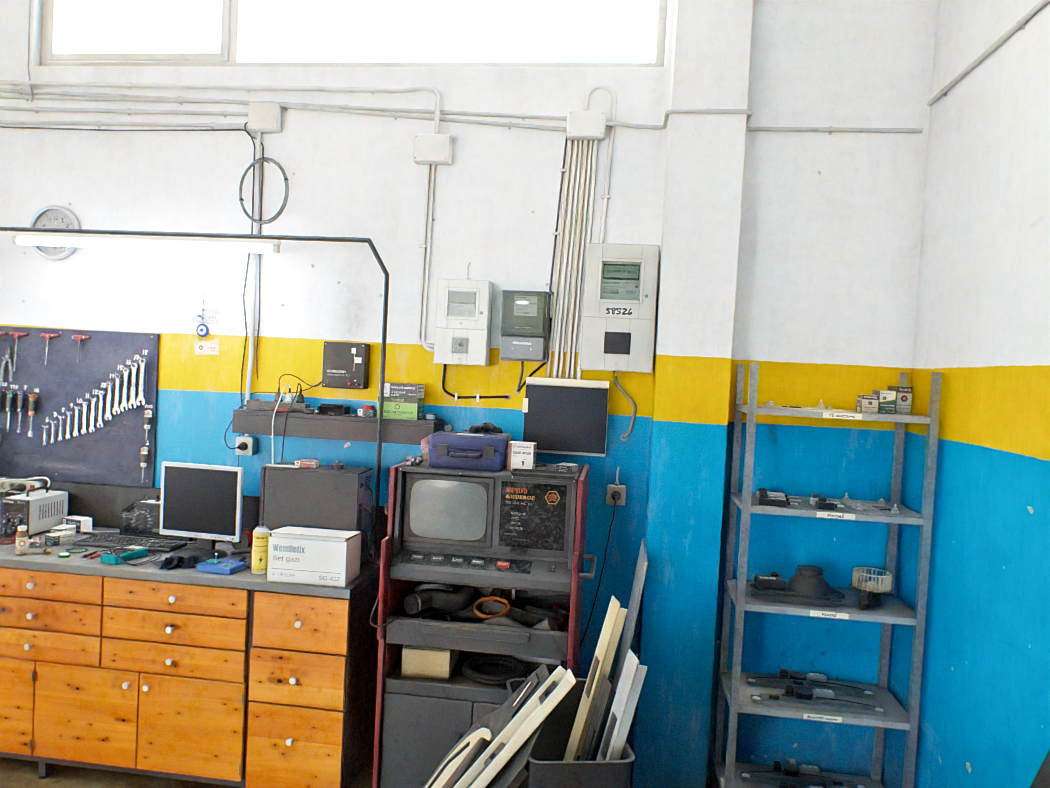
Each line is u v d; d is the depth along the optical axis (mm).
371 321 3590
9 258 3817
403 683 2983
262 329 3659
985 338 2636
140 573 3067
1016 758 2289
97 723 3115
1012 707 2328
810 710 3026
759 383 3375
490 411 3531
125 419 3742
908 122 3267
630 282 3340
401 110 3521
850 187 3304
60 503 3689
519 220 3489
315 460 3291
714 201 3164
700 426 3196
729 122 3148
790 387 3359
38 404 3799
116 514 3758
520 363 3507
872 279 3303
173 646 3063
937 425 2908
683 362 3198
